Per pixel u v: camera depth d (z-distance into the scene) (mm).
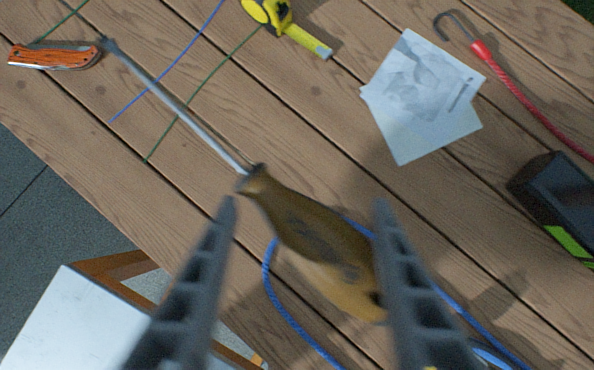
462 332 103
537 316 441
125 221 456
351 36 480
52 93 474
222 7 486
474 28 481
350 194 458
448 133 464
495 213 455
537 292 444
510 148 463
